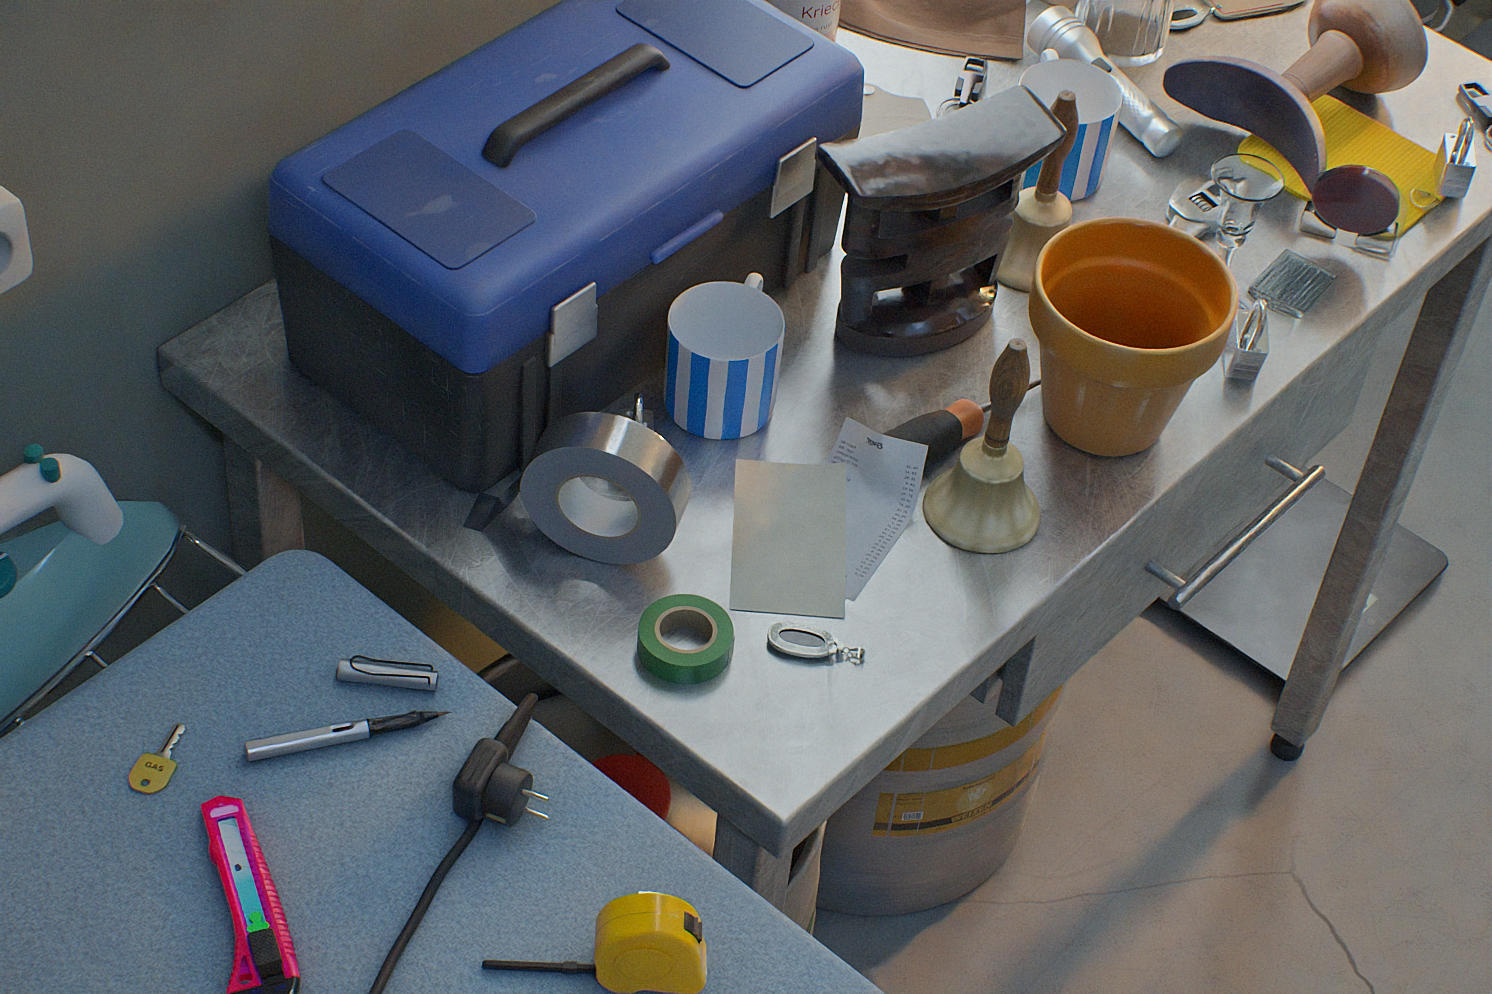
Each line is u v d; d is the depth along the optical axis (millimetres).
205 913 1537
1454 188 2080
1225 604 2931
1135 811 2752
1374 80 2124
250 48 1762
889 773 2450
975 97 2121
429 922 1546
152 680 1653
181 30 1700
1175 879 2696
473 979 1521
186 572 2040
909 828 2516
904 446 1794
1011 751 2490
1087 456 1858
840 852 2550
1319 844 2742
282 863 1566
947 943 2619
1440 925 2683
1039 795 2756
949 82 2143
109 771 1602
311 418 1821
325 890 1555
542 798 1578
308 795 1602
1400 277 2020
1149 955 2629
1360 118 2148
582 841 1595
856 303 1881
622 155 1764
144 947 1518
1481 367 3275
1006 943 2625
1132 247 1853
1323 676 2694
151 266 1807
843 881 2584
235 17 1733
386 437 1814
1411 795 2797
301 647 1681
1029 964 2610
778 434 1848
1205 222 2029
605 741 2321
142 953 1515
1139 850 2717
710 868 1589
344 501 1785
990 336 1936
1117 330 1890
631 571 1748
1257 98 2095
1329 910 2685
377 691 1661
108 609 1688
